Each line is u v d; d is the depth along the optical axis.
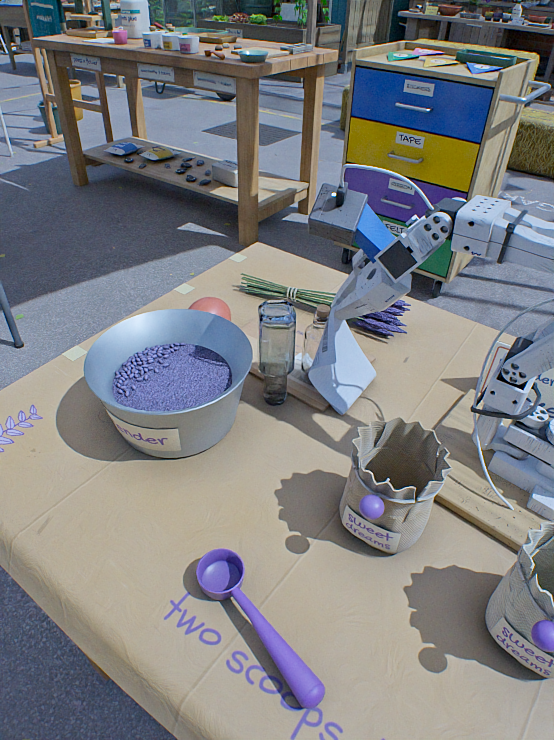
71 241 2.474
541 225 0.390
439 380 0.632
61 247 2.423
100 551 0.444
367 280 0.463
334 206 0.431
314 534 0.463
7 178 3.148
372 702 0.356
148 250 2.412
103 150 3.026
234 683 0.365
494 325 1.995
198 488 0.499
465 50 1.878
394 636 0.393
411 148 1.842
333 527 0.469
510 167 3.464
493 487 0.472
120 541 0.452
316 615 0.405
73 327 1.920
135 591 0.417
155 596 0.414
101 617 0.400
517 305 2.114
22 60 6.759
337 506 0.487
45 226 2.603
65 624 0.423
